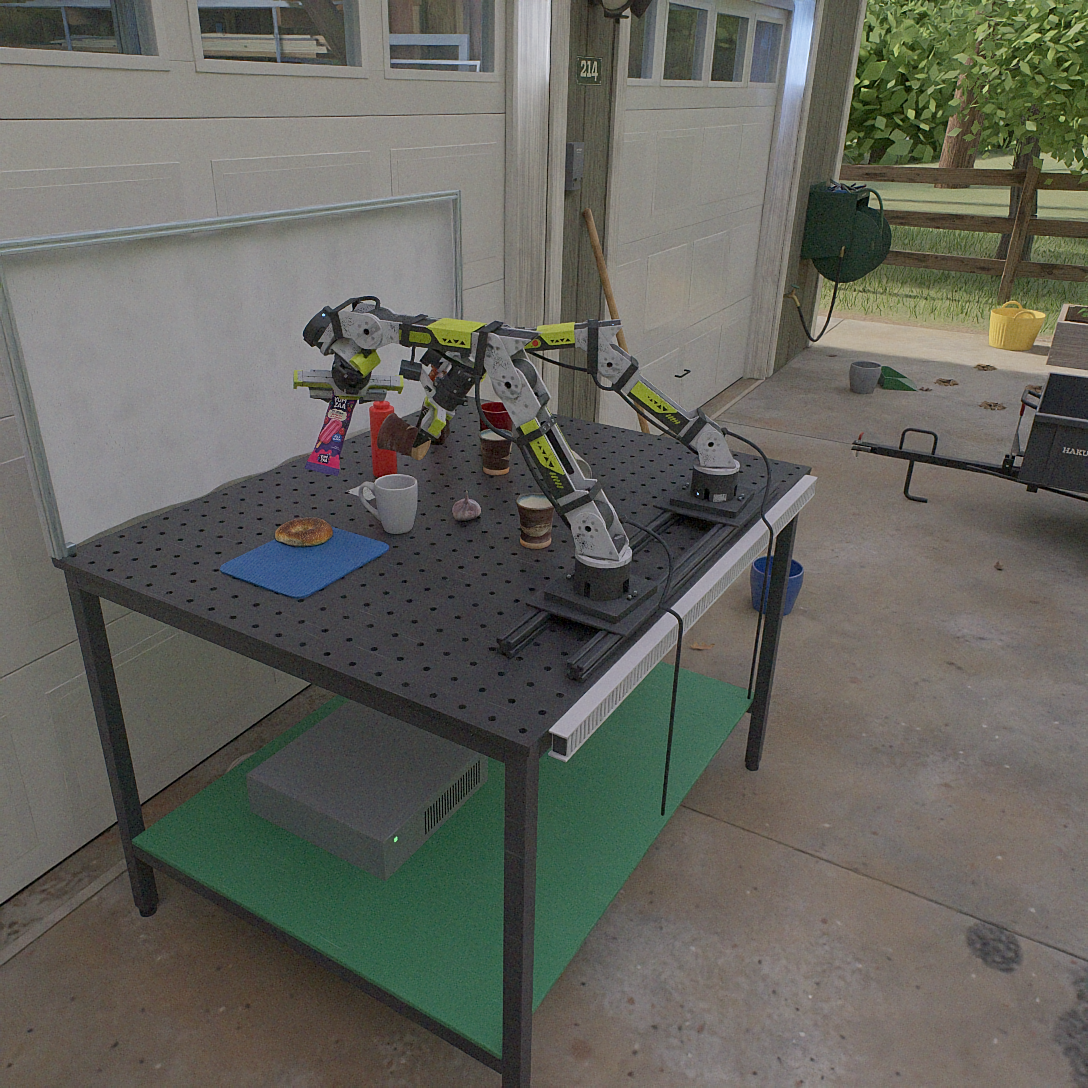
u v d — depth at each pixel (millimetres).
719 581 1767
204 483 2046
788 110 5583
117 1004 1954
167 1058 1850
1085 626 3425
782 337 6390
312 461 1691
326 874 1965
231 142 2233
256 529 1901
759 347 6178
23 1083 1805
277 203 2392
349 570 1742
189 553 1799
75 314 1715
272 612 1606
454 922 1860
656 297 4669
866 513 4299
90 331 1750
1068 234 8363
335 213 2145
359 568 1771
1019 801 2570
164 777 2511
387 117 2680
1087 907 2246
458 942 1817
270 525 1920
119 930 2119
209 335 1977
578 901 1914
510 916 1465
